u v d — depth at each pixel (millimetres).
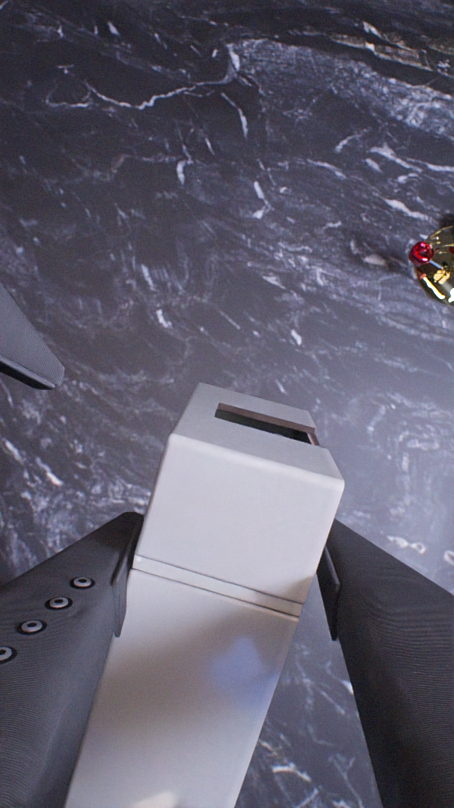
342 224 417
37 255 385
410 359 403
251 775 339
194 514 128
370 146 432
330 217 417
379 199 424
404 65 451
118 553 135
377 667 97
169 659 133
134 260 392
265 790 338
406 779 77
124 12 430
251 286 399
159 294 390
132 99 416
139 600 132
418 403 397
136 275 390
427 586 120
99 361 376
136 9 431
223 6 441
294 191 417
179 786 138
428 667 94
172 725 136
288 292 401
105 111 412
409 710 86
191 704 135
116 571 128
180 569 131
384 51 451
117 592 123
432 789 73
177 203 404
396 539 377
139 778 138
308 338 397
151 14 432
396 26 457
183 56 428
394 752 82
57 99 409
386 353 401
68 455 362
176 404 377
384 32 455
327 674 355
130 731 137
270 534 128
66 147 403
